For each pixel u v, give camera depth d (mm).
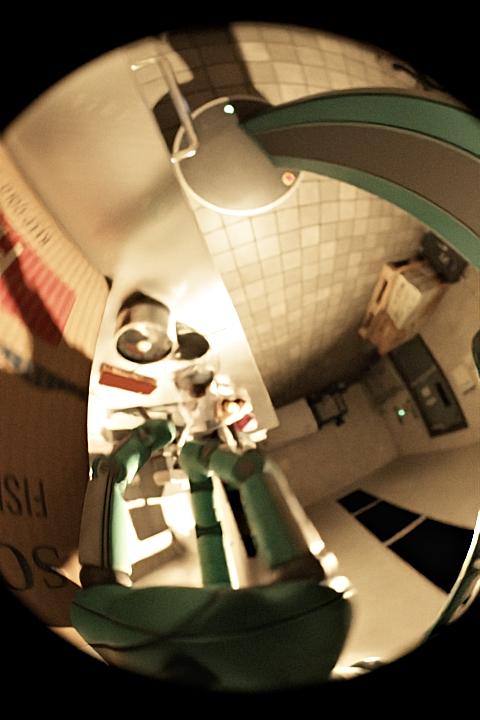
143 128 53
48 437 52
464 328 1323
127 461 75
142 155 71
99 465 62
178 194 109
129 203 99
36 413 50
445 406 1960
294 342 2158
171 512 827
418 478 1785
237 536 1349
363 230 1102
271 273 1278
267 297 1464
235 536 1317
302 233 1057
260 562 1572
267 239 1044
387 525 1228
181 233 139
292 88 248
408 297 1417
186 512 949
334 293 1648
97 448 299
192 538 563
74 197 70
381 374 3557
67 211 75
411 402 2828
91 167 59
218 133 352
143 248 136
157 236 133
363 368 4263
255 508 58
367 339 2807
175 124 363
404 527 992
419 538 685
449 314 1523
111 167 68
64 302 86
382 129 85
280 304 1574
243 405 492
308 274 1375
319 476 3843
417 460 2426
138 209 107
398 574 461
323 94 92
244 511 4913
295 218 956
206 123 306
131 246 130
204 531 86
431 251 1195
